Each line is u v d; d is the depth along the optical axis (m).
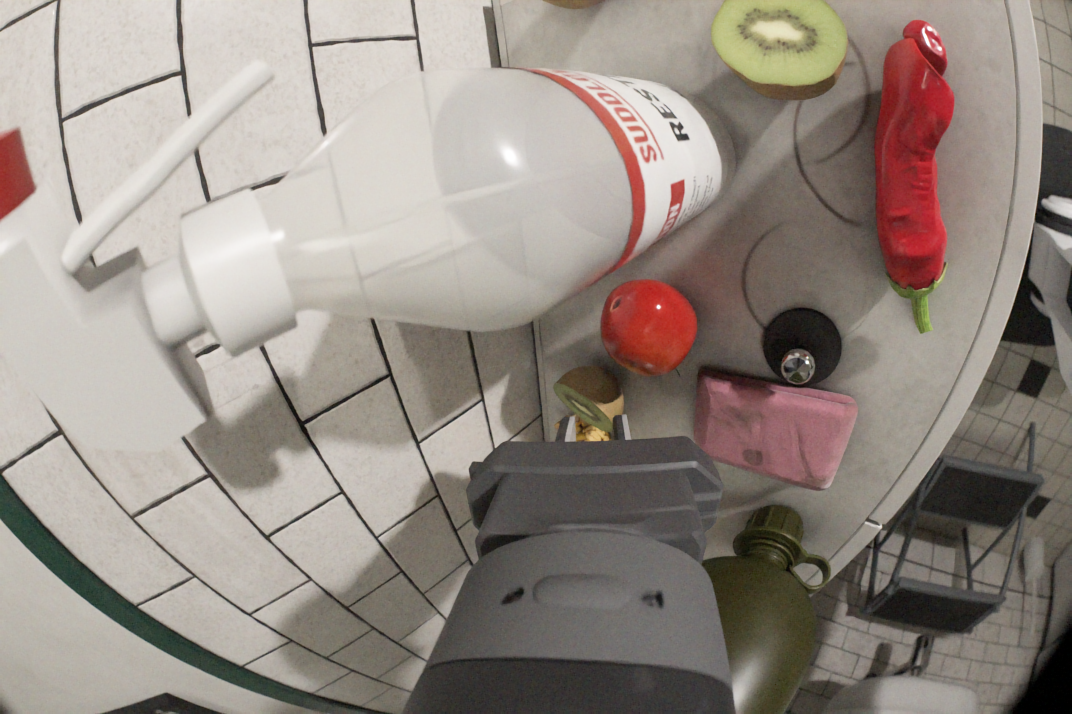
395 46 0.199
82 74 0.077
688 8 0.139
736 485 0.232
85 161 0.095
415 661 0.382
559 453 0.161
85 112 0.086
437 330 0.283
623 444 0.161
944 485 0.391
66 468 0.099
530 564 0.083
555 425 0.341
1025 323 0.222
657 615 0.061
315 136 0.184
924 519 0.552
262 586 0.207
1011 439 0.293
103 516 0.116
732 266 0.186
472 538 0.387
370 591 0.293
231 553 0.187
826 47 0.082
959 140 0.066
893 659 0.275
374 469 0.269
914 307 0.101
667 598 0.066
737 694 0.095
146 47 0.099
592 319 0.283
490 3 0.234
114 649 0.093
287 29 0.150
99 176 0.103
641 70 0.175
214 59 0.129
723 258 0.188
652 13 0.153
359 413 0.250
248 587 0.198
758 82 0.106
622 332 0.185
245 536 0.196
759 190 0.158
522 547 0.091
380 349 0.252
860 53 0.089
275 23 0.144
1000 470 0.250
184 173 0.138
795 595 0.136
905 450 0.123
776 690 0.090
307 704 0.241
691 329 0.188
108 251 0.116
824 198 0.133
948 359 0.096
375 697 0.340
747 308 0.187
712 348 0.214
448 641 0.068
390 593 0.313
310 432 0.225
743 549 0.195
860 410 0.145
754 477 0.217
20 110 0.053
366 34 0.183
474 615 0.072
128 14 0.082
